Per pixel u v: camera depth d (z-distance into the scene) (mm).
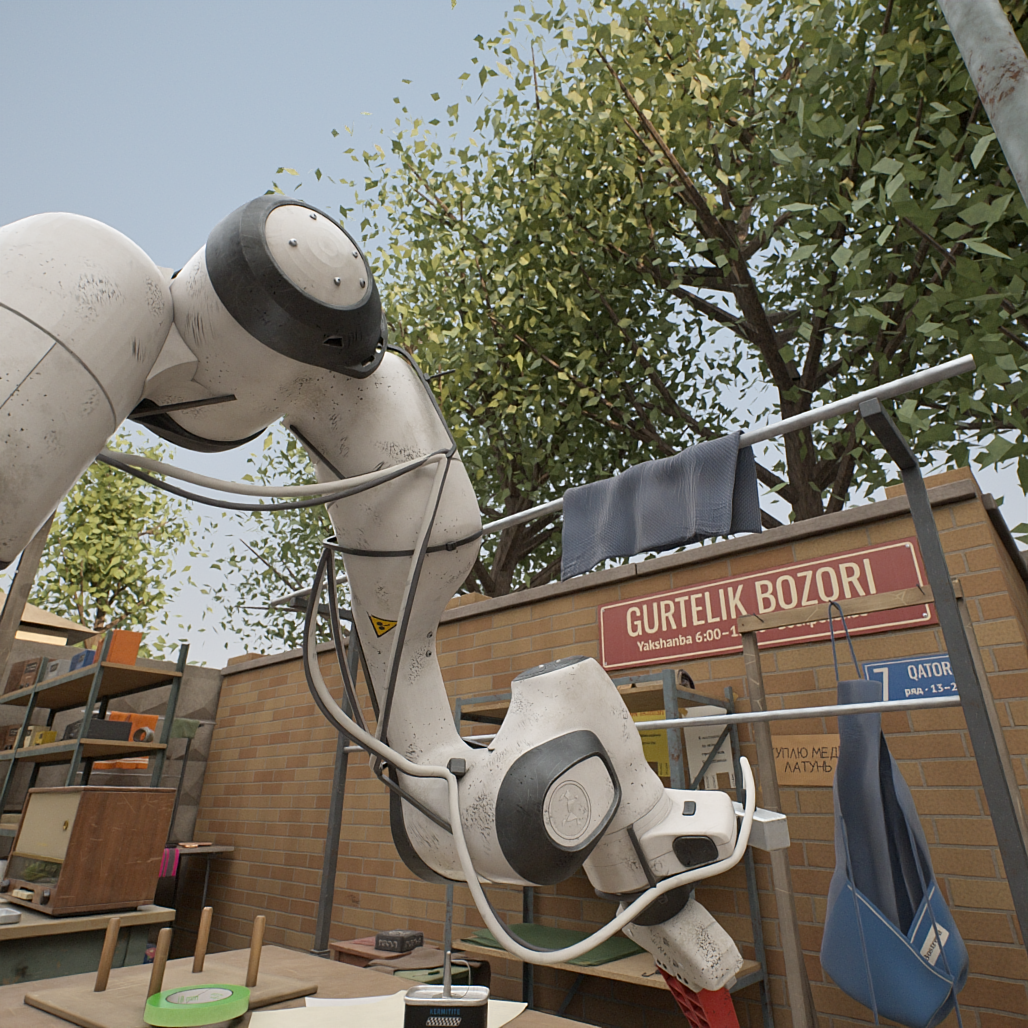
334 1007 916
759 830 550
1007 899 1779
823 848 2103
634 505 883
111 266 352
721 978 478
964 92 4151
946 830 1912
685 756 2499
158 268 408
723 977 478
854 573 2296
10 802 4041
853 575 2296
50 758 3685
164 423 462
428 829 489
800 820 2171
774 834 546
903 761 2034
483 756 487
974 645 1800
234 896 4151
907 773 2018
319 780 3950
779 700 2336
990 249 2441
